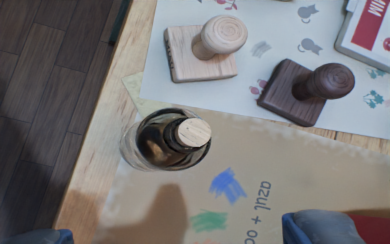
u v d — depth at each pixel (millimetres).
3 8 1039
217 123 336
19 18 1045
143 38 330
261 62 351
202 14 344
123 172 314
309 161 352
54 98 1043
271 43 356
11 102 1017
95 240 303
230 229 328
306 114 337
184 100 331
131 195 313
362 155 365
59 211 302
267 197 339
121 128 318
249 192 336
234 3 352
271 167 343
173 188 321
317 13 370
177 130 226
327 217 96
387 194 366
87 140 311
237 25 280
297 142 351
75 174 306
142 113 322
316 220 95
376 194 363
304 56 362
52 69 1050
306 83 320
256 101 346
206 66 321
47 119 1033
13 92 1021
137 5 332
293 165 348
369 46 362
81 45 1074
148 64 328
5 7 1040
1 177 992
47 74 1045
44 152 1022
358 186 360
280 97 333
